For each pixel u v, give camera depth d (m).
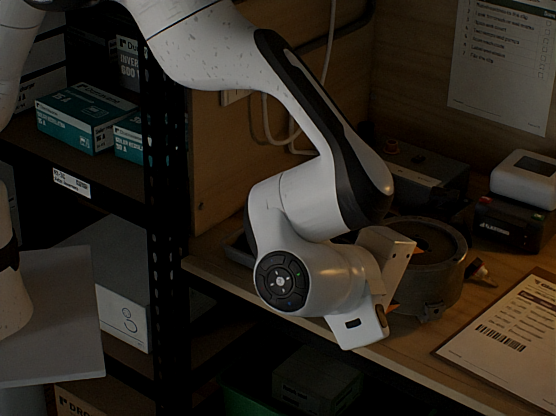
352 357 1.567
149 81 1.608
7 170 2.235
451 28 1.901
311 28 1.833
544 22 1.775
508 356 1.489
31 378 1.413
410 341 1.524
